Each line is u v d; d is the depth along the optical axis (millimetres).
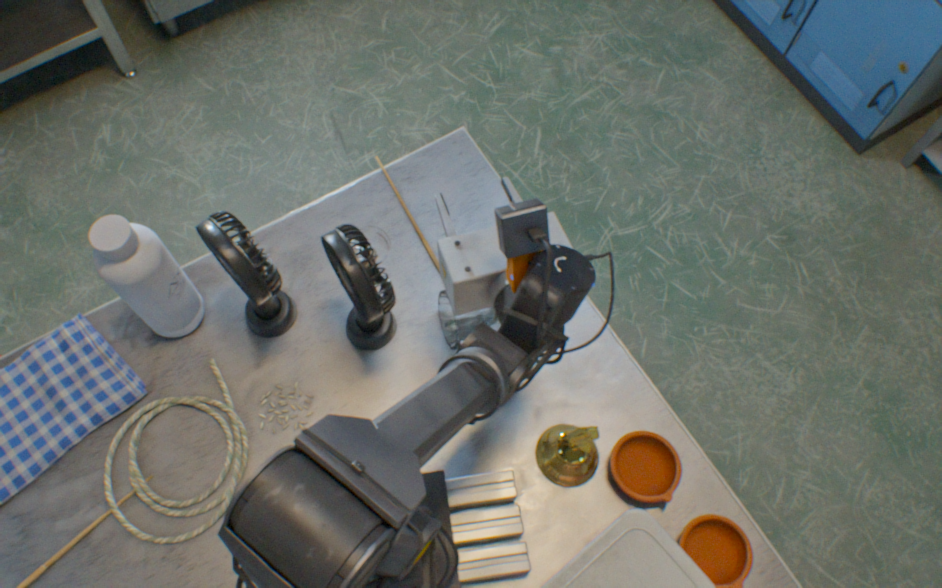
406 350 962
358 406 933
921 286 1807
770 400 1698
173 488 895
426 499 855
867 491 1620
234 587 853
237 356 958
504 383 634
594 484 898
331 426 483
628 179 1921
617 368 953
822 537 1583
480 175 1063
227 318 978
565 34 2101
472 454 911
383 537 433
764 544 872
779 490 1622
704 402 1696
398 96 2020
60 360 951
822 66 1870
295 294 992
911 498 1613
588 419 928
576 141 1966
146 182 1914
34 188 1906
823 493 1619
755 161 1942
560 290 660
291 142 1962
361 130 1978
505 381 636
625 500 891
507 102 2013
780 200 1898
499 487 871
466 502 859
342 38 2094
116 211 1881
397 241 1023
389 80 2040
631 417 929
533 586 854
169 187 1908
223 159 1941
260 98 2015
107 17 1842
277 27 2108
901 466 1640
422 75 2047
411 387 943
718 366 1729
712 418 1682
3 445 906
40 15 1869
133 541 872
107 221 784
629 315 1777
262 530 431
